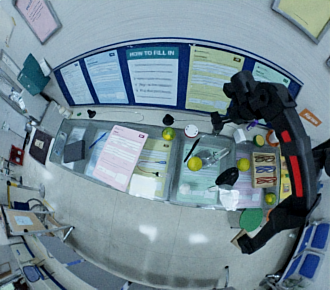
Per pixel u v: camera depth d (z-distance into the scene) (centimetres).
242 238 33.9
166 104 56.6
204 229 109.8
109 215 120.4
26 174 145.5
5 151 84.4
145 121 58.7
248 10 11.3
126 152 53.9
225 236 103.8
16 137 133.7
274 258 70.1
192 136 52.5
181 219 115.9
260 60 27.4
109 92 55.3
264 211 106.9
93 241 107.2
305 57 11.7
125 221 117.7
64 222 114.6
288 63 21.5
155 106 58.9
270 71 29.4
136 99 57.0
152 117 59.2
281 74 27.6
